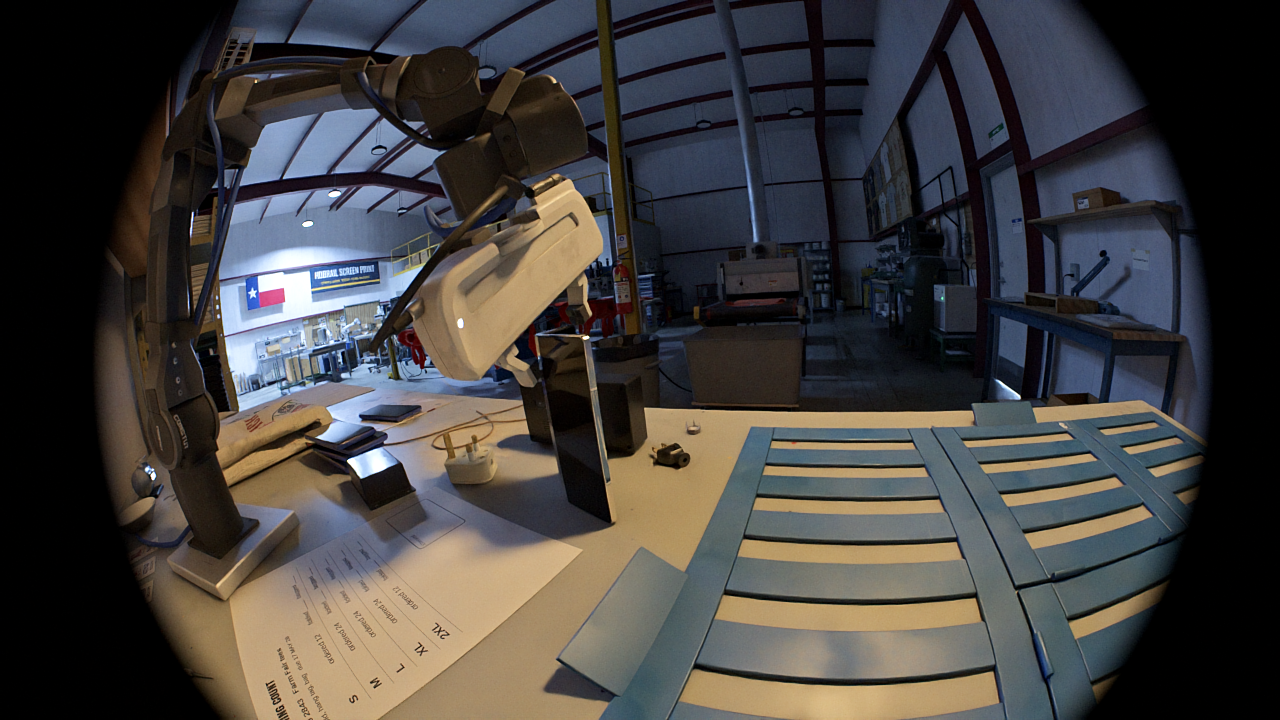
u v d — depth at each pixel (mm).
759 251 3876
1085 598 80
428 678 132
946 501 232
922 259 3662
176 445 124
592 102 7345
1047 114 1097
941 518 216
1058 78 803
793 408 2947
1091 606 71
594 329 8460
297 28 1735
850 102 6900
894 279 5904
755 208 3991
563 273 310
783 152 9135
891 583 174
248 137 153
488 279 243
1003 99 1453
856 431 394
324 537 245
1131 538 83
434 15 3064
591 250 343
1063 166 1143
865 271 8424
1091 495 149
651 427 498
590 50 5346
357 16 2264
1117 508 116
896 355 4186
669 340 6973
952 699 84
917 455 313
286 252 7976
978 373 2901
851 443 376
